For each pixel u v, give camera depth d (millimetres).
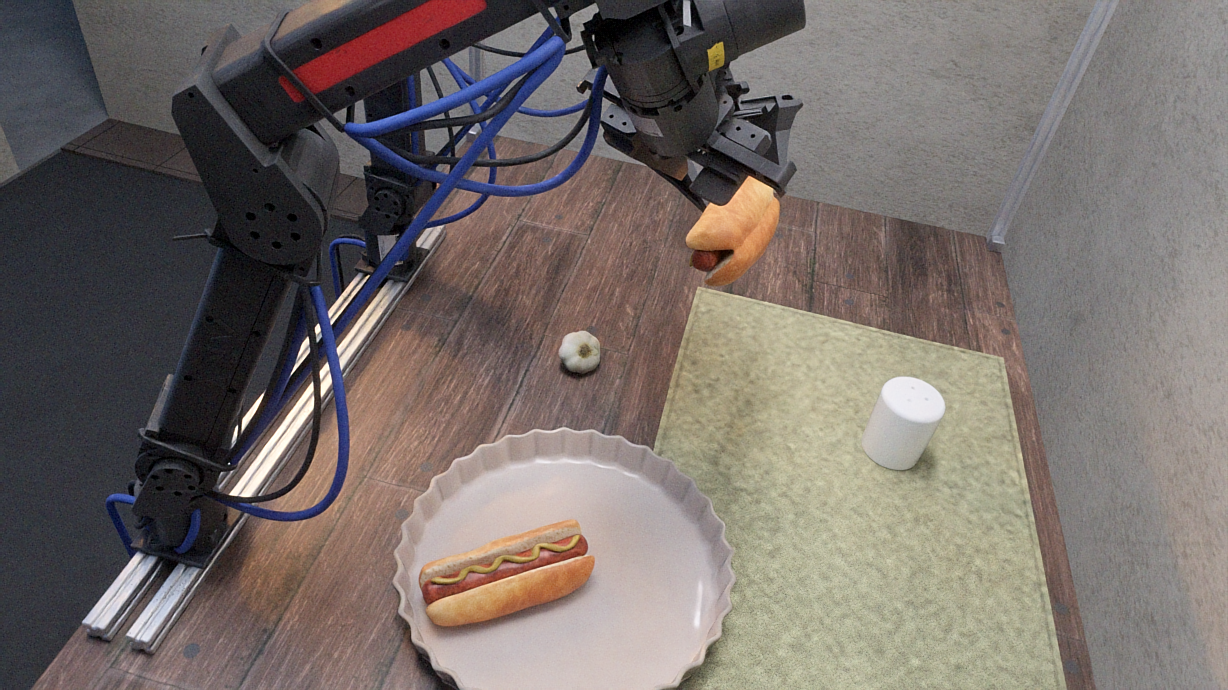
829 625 745
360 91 461
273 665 670
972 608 774
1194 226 1238
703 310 1066
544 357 976
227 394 600
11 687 1442
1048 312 1740
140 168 2677
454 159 527
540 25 2265
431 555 755
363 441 854
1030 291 1883
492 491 815
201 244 2427
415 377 930
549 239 1156
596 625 716
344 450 574
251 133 467
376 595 726
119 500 730
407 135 872
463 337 988
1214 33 1323
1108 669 1162
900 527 837
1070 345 1584
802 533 819
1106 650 1180
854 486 871
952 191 2252
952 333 1091
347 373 917
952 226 2316
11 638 1506
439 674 648
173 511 659
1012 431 958
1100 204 1611
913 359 1036
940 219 2312
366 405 891
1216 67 1290
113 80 2773
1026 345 1820
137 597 693
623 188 1278
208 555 709
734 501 840
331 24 435
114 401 1950
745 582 770
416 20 439
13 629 1519
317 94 459
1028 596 790
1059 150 1928
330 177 523
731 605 703
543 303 1050
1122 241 1472
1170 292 1260
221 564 733
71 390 1961
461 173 494
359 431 863
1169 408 1180
